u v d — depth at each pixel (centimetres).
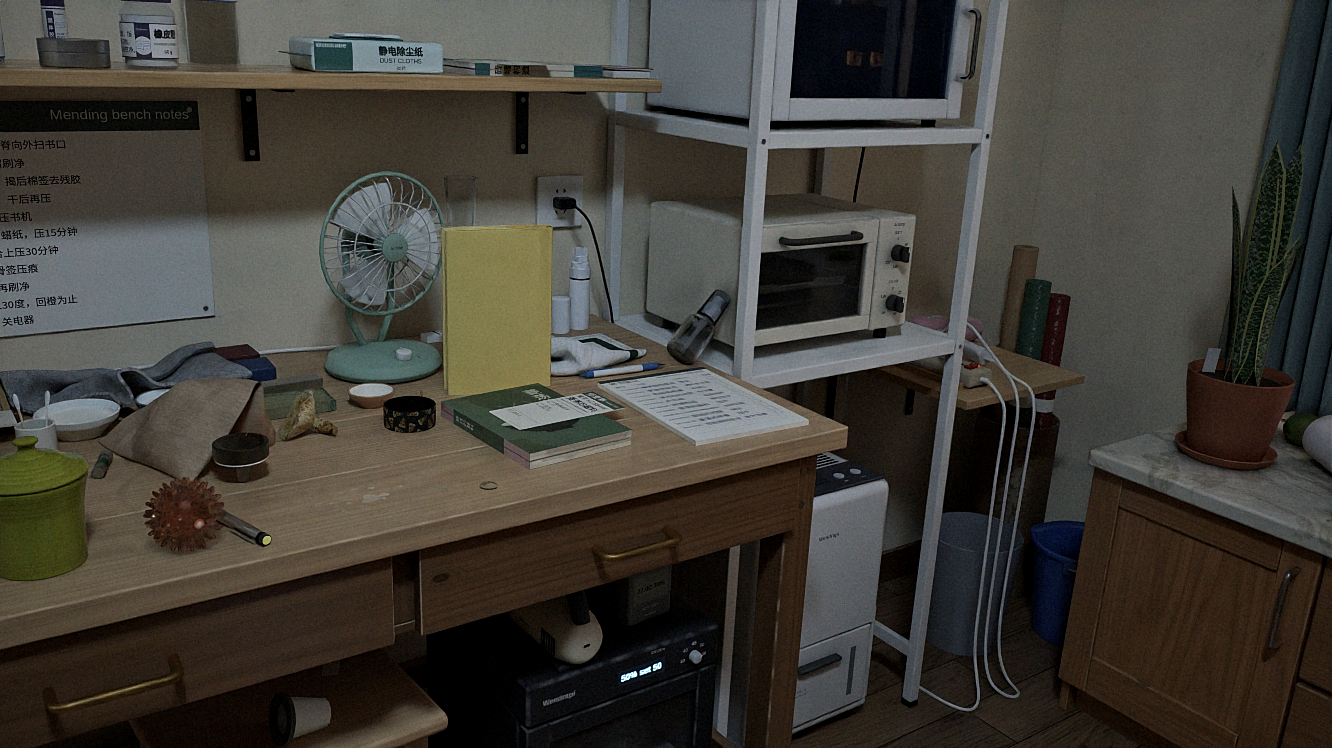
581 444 127.1
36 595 92.3
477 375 146.7
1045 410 248.4
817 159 211.6
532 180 178.5
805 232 168.9
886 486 192.2
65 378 136.5
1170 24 223.6
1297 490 181.2
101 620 93.4
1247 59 212.0
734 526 136.5
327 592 106.5
